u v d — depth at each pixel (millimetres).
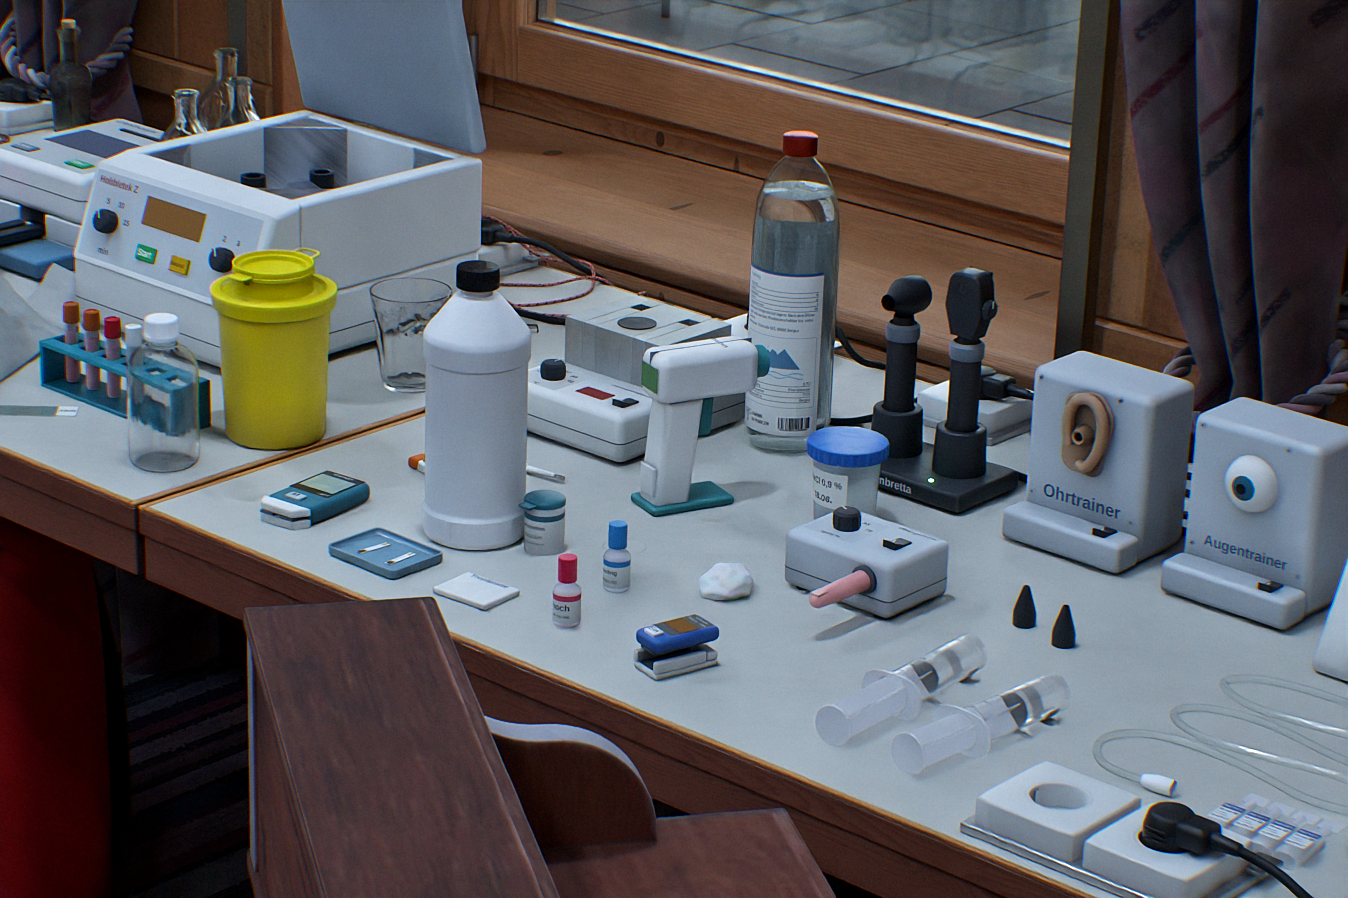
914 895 2276
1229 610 2612
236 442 2907
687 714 2412
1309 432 2589
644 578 2652
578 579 2645
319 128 3310
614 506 2799
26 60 4020
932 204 3689
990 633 2570
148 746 4010
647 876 2122
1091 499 2715
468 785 1852
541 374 2950
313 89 3334
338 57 3280
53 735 3422
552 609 2556
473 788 1849
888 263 3554
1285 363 2911
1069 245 3149
